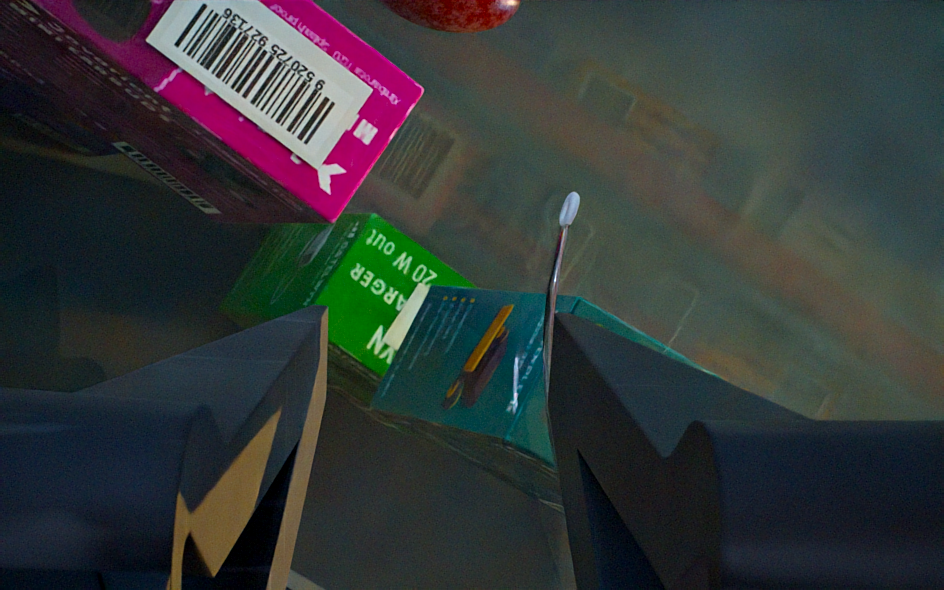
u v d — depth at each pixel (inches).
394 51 33.84
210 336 33.07
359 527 33.85
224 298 33.04
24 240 32.19
